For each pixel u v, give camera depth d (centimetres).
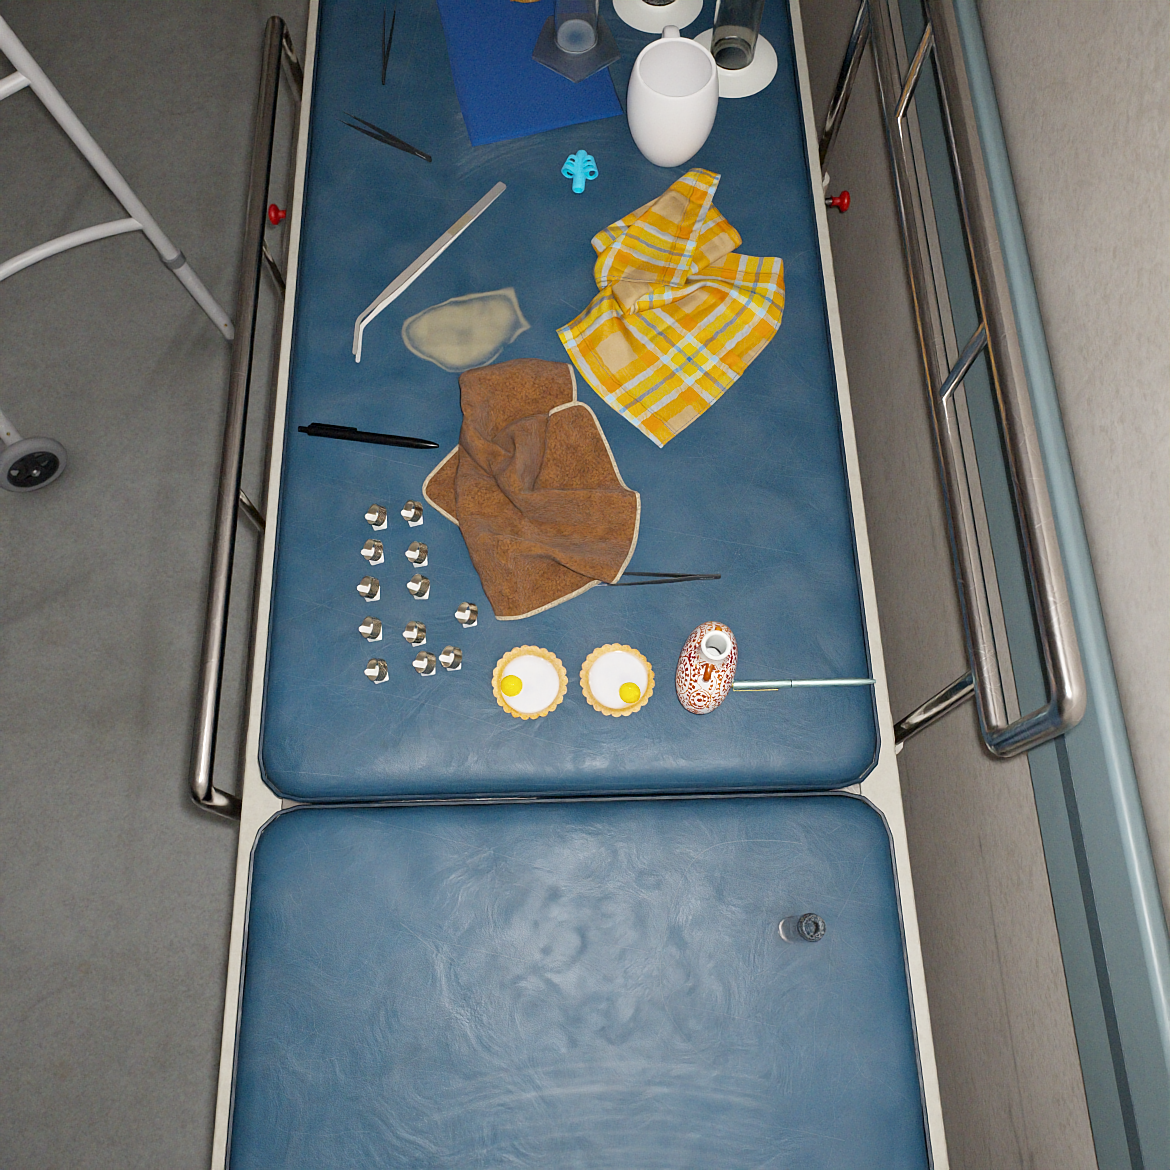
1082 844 83.4
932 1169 82.7
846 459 110.8
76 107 217.1
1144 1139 75.3
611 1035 84.5
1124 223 78.9
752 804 91.2
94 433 191.0
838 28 159.3
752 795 92.8
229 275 202.7
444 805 92.7
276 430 112.4
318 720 93.4
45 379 195.0
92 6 226.7
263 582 106.4
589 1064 83.8
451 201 112.8
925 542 125.6
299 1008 85.4
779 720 93.2
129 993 158.4
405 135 115.9
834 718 93.3
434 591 97.6
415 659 93.6
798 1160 81.4
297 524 100.0
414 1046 84.3
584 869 88.9
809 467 101.8
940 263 118.2
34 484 184.6
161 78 219.7
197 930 161.4
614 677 93.7
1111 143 80.5
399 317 107.8
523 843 89.7
